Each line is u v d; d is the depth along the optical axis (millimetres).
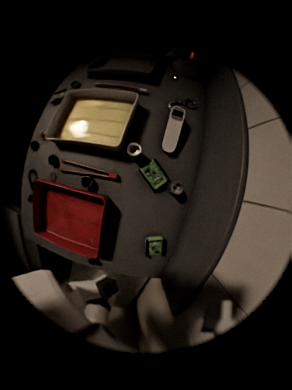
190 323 123
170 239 312
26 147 895
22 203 239
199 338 73
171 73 235
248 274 86
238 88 115
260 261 77
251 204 124
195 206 269
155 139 270
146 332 249
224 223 159
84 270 405
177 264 266
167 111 261
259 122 96
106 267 304
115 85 217
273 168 84
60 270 630
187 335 100
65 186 228
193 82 248
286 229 54
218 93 187
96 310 258
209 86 229
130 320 420
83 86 211
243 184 141
